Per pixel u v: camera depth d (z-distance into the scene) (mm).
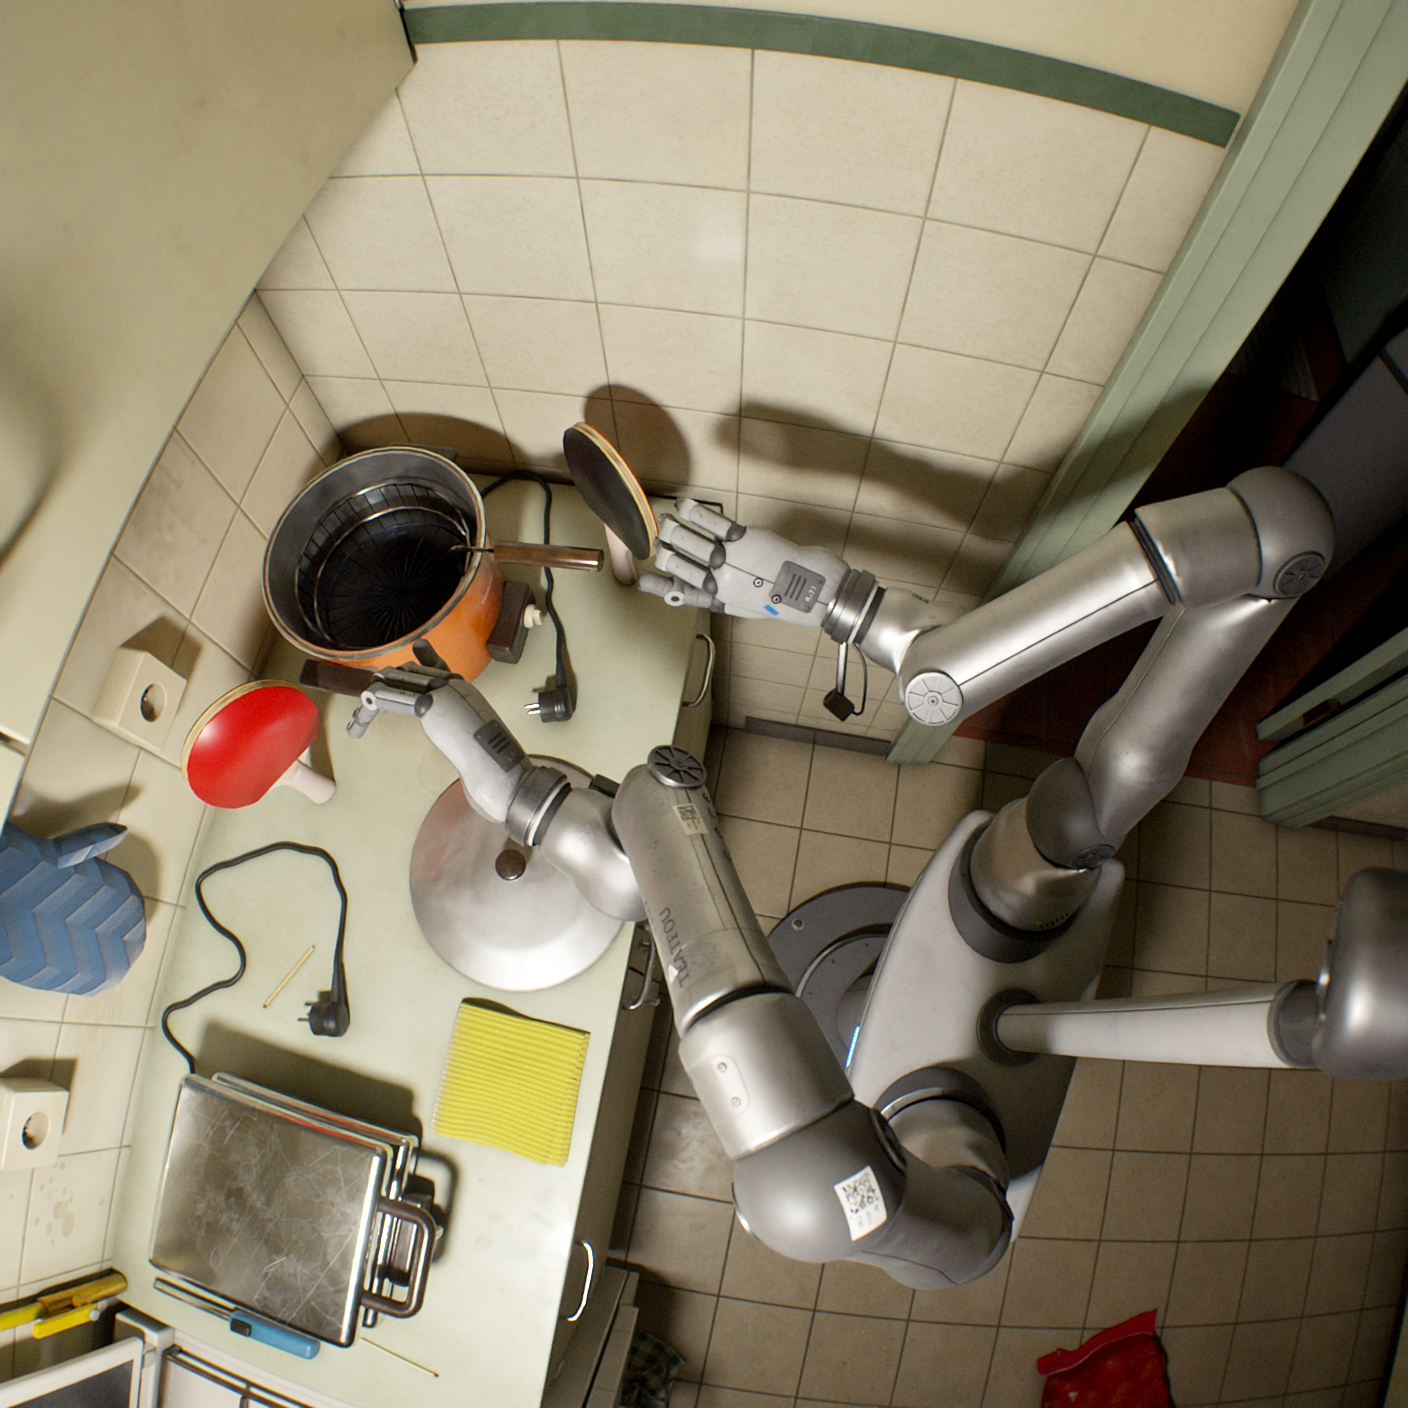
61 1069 667
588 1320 1129
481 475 1090
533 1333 721
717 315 771
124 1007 772
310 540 931
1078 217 578
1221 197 499
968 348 743
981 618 595
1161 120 472
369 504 945
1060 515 920
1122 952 1687
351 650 857
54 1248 628
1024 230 604
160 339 373
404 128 605
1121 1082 1584
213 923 870
